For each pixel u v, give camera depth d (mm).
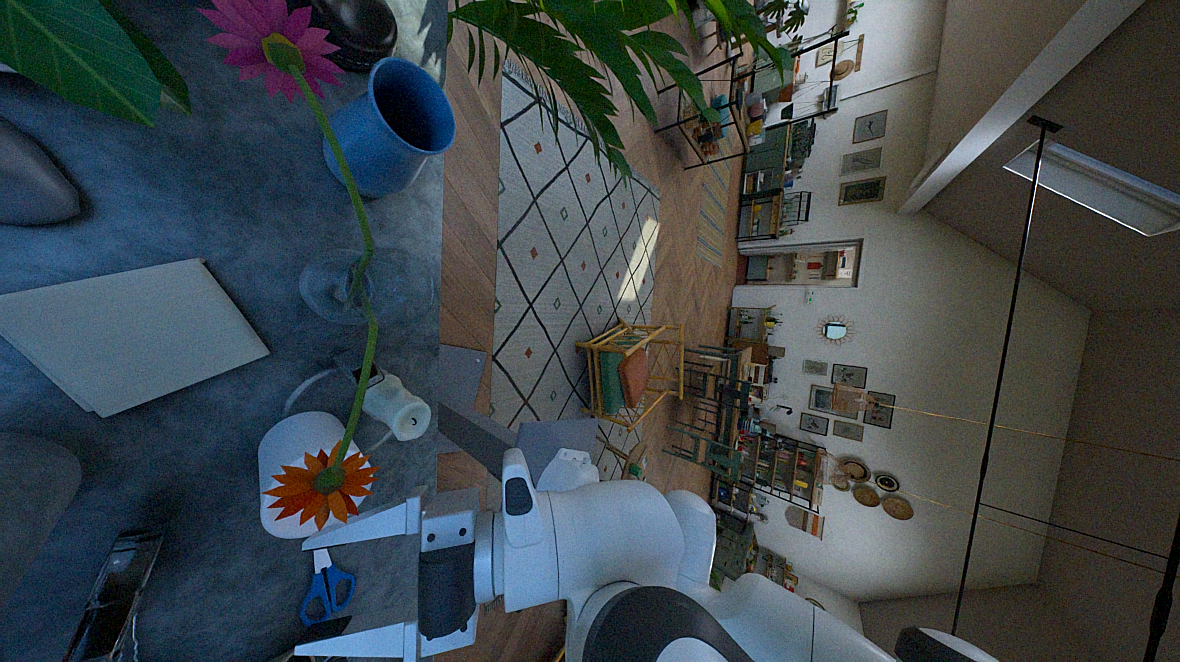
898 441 4893
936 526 4634
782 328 5930
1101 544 3286
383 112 312
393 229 384
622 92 2310
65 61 131
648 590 188
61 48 131
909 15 4727
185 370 254
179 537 267
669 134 3079
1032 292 4031
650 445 3495
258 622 315
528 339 1760
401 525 246
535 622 2076
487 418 1042
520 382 1742
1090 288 3469
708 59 3805
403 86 254
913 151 4728
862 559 5206
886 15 4896
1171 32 1602
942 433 4579
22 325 198
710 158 4261
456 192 1328
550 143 1749
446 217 1303
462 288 1396
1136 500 3011
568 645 234
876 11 4972
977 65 3273
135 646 250
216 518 285
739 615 423
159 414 253
